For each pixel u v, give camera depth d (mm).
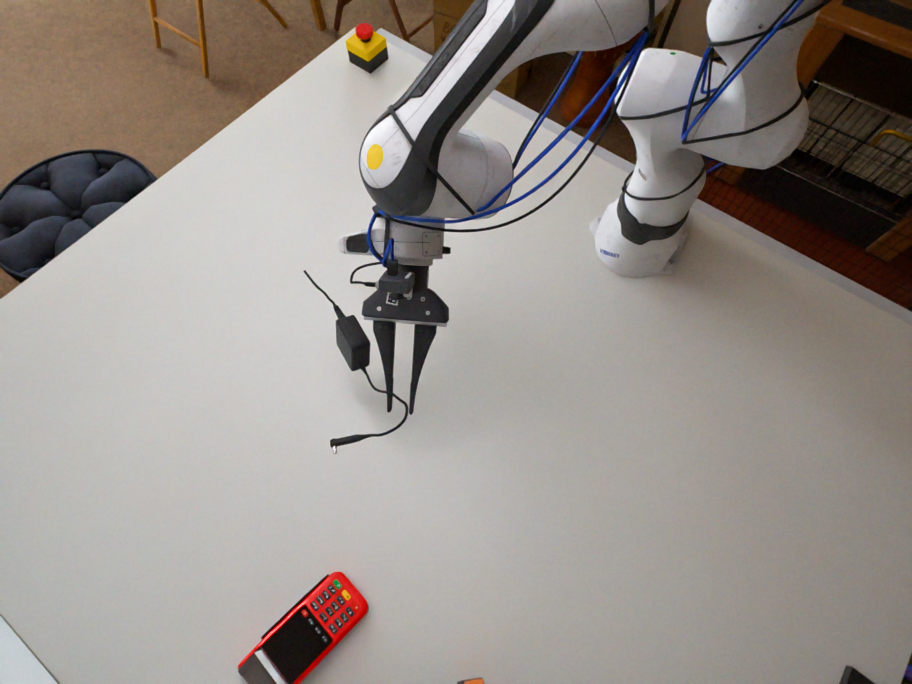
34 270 1330
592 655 738
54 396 891
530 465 847
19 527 804
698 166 805
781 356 931
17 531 802
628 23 438
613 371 917
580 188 1086
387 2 2422
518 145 1135
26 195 1411
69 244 1343
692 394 900
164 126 2092
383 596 767
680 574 782
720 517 816
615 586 775
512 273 999
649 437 868
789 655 740
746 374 916
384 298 658
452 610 760
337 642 720
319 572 780
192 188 1079
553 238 1034
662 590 773
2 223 1398
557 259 1013
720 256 1018
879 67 1413
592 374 914
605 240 988
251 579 775
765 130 659
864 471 848
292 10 2394
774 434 872
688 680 727
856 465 851
